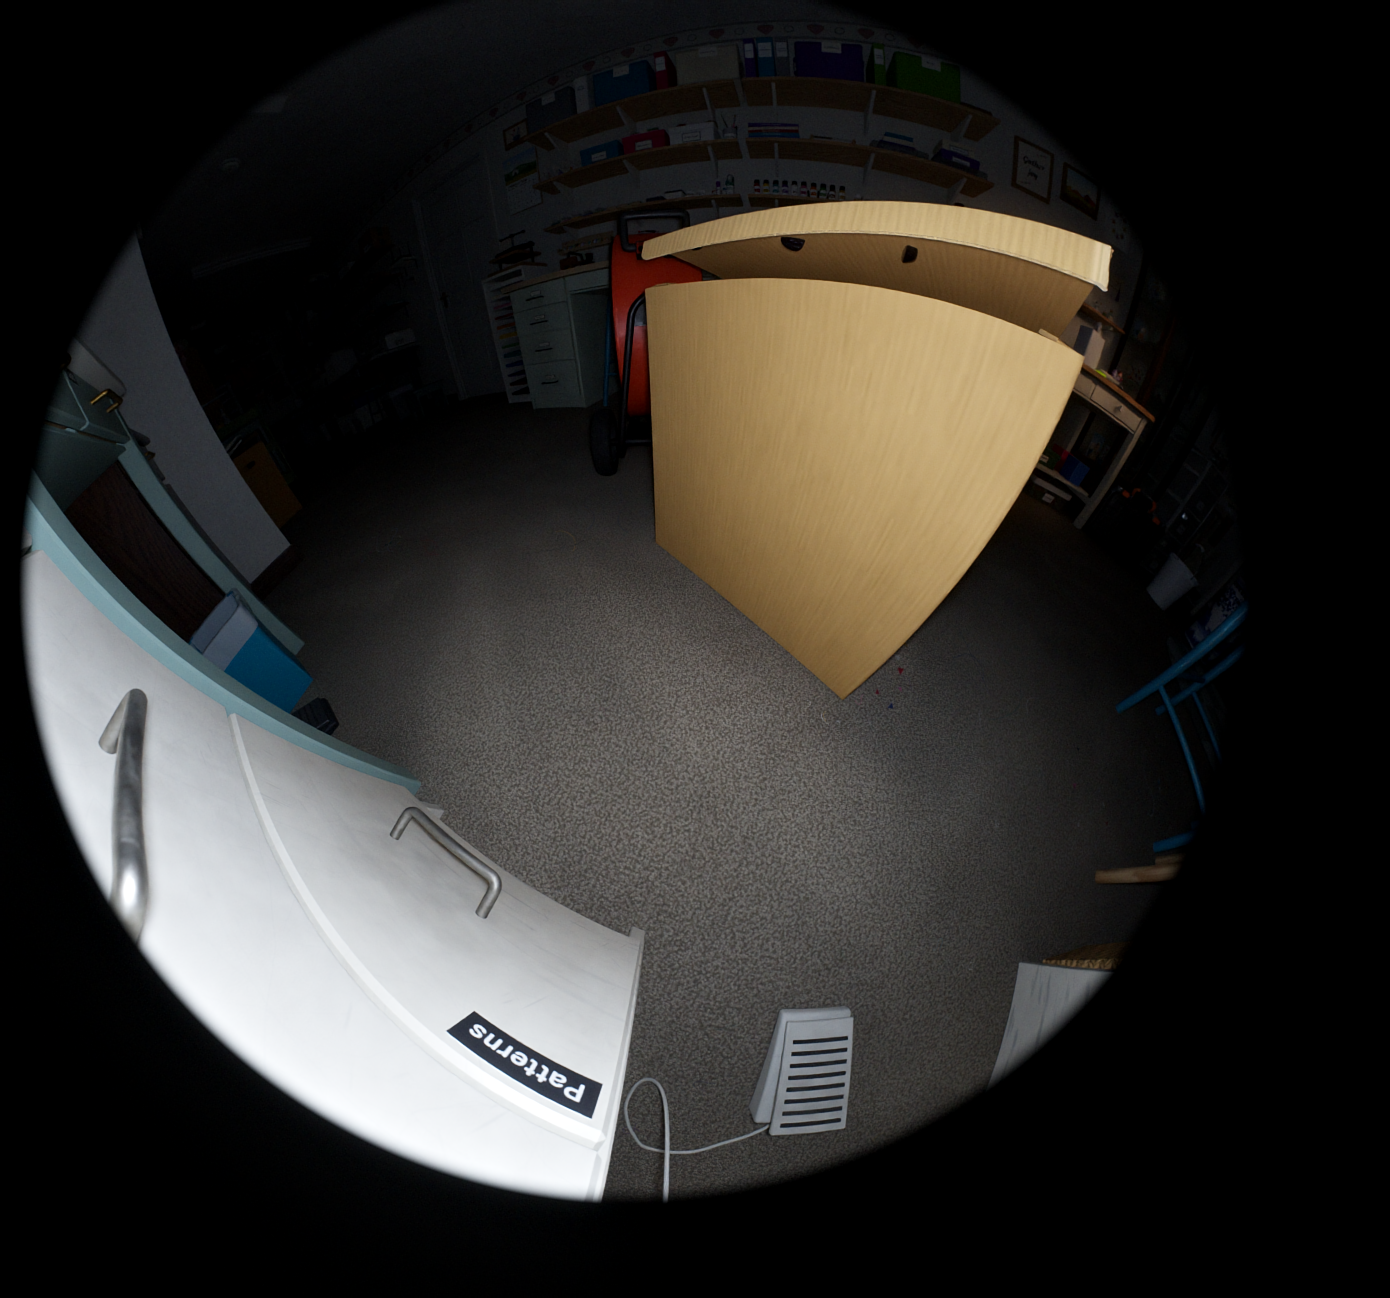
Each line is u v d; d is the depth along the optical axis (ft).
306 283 4.804
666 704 1.442
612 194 3.201
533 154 2.580
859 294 0.514
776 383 0.911
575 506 2.725
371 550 2.611
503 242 4.302
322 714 1.264
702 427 1.329
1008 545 2.038
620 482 2.978
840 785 1.059
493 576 2.161
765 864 0.892
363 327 6.198
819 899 0.743
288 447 9.642
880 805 0.950
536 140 2.143
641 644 1.693
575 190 3.222
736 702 1.415
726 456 1.305
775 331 0.791
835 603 1.161
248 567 2.019
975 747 0.976
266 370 7.009
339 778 0.555
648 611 1.849
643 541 2.307
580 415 4.850
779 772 1.154
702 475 1.504
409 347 6.710
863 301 0.519
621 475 3.084
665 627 1.761
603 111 1.618
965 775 0.903
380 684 1.548
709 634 1.705
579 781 1.204
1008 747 0.898
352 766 0.797
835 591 1.136
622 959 0.439
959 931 0.418
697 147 1.983
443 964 0.212
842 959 0.536
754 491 1.273
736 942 0.685
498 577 2.149
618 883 0.896
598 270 3.248
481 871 0.469
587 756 1.284
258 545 2.105
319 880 0.206
